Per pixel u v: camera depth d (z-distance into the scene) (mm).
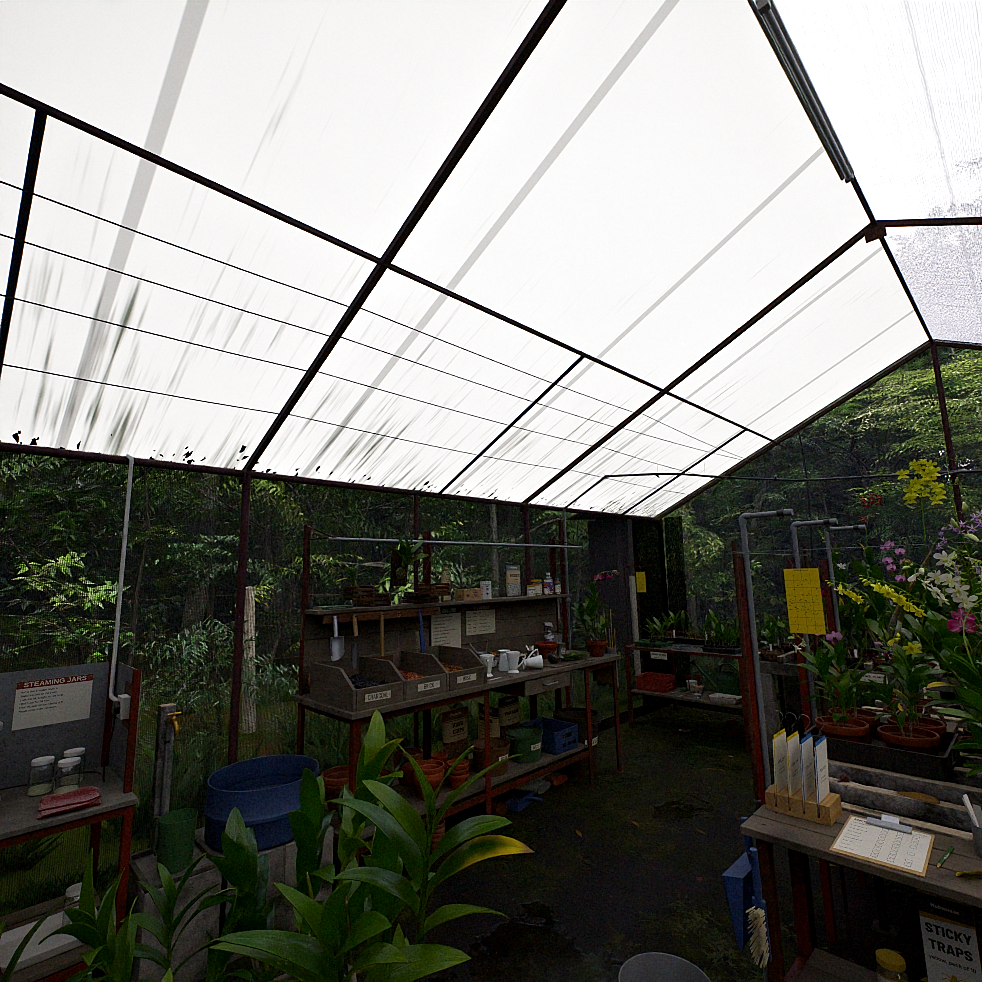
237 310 2235
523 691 3485
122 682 2380
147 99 1550
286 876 2339
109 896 731
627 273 2793
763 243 2958
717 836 3083
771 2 1837
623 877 2689
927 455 4744
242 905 881
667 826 3218
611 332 3170
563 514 5023
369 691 2700
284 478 3231
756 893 1417
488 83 1826
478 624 4045
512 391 3342
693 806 3483
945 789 1745
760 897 1413
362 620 3175
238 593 2969
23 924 2075
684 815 3357
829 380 4773
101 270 1915
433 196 2053
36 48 1388
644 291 2960
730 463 5760
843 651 2189
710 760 4305
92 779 2249
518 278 2589
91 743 2400
